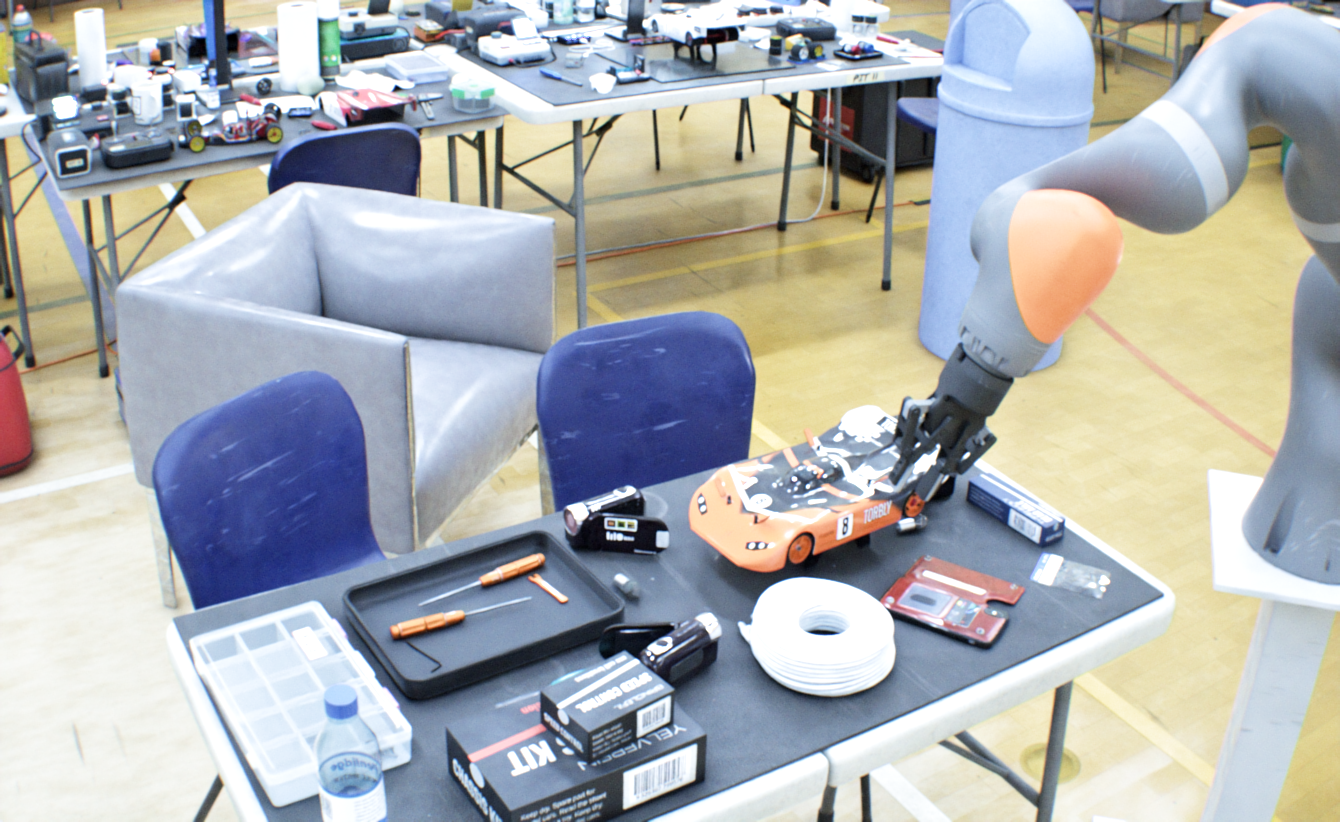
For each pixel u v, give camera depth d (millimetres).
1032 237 1477
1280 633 1990
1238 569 1901
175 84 3858
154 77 3833
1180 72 6882
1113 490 3642
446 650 1704
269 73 4153
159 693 2786
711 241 5137
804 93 7017
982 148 4007
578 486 2473
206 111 3785
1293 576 1884
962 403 1562
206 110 3794
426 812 1460
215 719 1577
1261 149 6639
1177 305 4781
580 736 1440
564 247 5044
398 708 1549
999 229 1513
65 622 2976
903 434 1585
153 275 2805
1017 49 3930
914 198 5649
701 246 5090
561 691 1483
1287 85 1494
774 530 1804
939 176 4187
